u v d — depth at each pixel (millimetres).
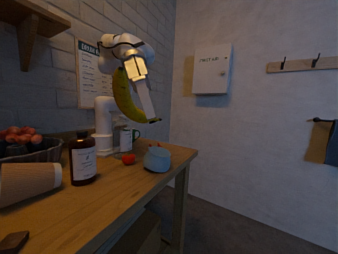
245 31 1278
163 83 1555
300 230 1218
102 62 563
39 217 296
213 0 1390
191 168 1712
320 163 1109
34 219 290
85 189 399
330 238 1123
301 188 1186
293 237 1225
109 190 401
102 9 849
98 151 675
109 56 570
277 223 1302
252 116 1318
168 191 1789
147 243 706
